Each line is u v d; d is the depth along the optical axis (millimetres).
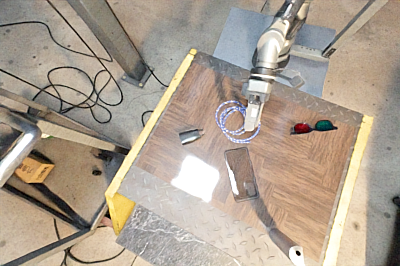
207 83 636
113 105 1166
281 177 545
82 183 889
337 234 503
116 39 881
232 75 643
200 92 627
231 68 650
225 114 603
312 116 593
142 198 541
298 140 573
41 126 392
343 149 562
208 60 662
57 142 948
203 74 646
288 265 486
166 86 1190
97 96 1176
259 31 903
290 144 571
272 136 579
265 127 588
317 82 819
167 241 731
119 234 744
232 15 934
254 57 813
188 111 610
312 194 530
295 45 771
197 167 560
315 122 587
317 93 805
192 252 718
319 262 487
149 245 729
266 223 513
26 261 538
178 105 617
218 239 506
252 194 534
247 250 497
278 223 512
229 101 610
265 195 533
